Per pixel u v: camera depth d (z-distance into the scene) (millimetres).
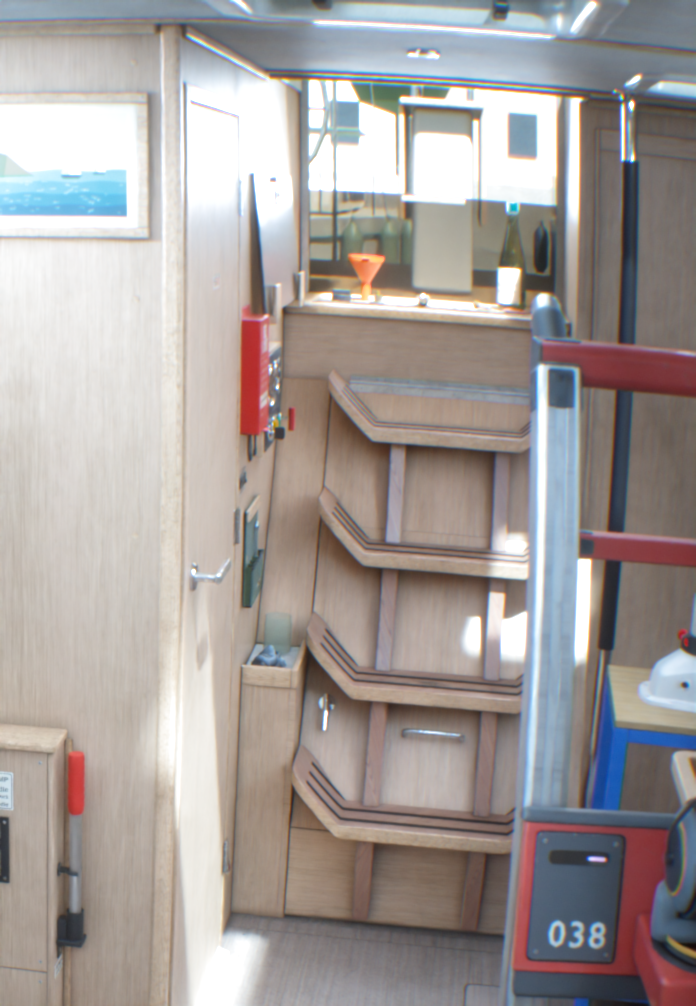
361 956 3626
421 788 3684
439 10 2088
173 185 2467
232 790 3685
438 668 3744
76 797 2823
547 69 2752
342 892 3756
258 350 3225
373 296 4268
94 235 2527
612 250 3515
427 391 3924
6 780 2821
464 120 5054
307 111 4134
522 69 2815
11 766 2810
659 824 1634
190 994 3293
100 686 2806
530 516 1710
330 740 3765
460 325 3869
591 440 3691
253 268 3394
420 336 3909
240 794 3746
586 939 1658
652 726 2955
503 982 1743
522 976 1681
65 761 2860
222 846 3556
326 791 3667
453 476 3854
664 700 3057
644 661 3833
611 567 3395
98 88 2449
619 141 3406
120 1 2105
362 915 3725
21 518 2742
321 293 4305
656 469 3664
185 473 2686
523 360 3851
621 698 3097
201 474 2854
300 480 3947
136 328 2573
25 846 2856
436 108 5081
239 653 3600
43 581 2770
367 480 3905
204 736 3143
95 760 2856
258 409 3268
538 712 1679
